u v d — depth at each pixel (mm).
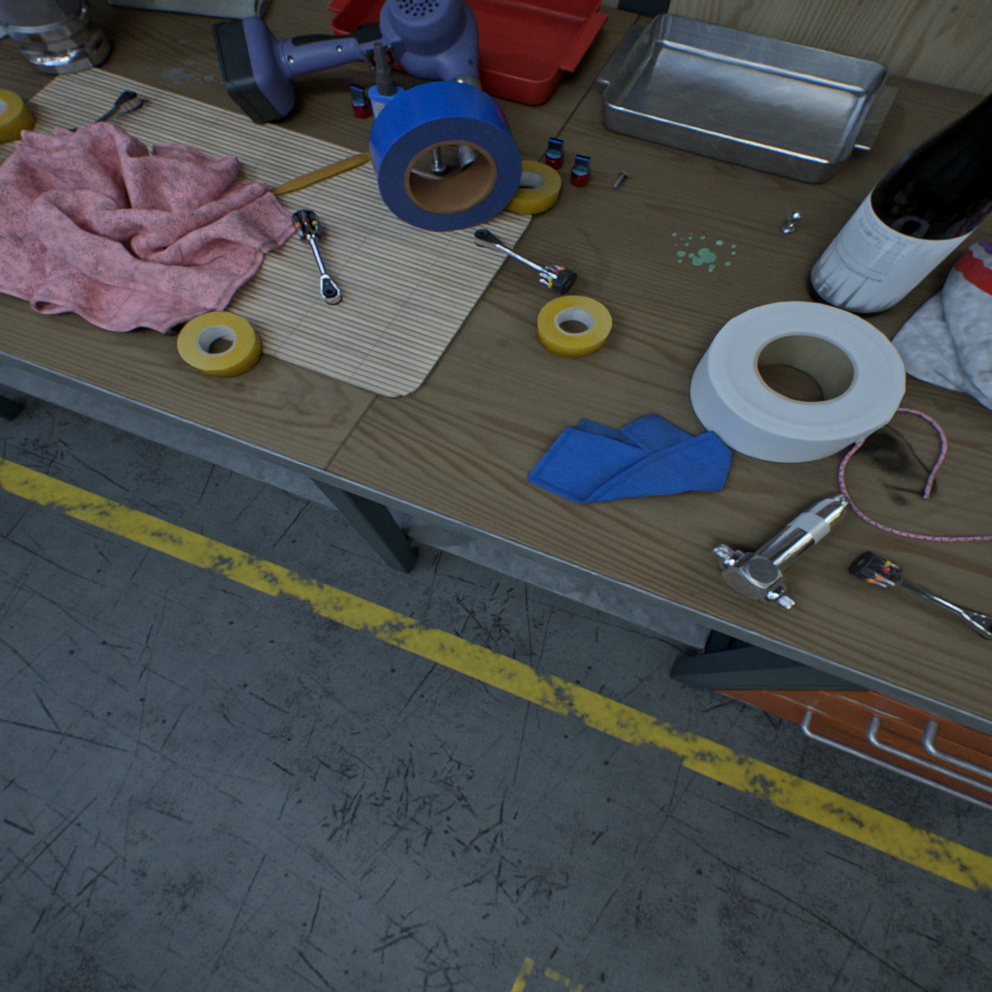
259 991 1141
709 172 688
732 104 721
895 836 1232
